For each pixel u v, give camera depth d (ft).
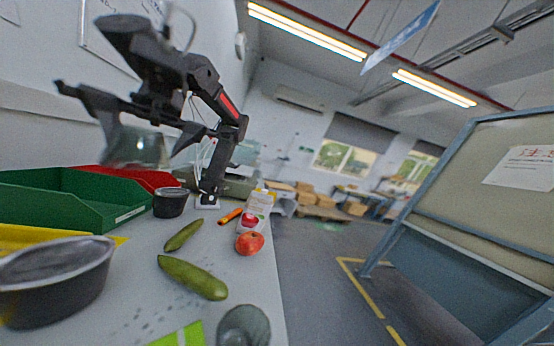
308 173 11.287
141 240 1.093
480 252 2.557
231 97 6.531
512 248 2.289
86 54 1.487
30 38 1.147
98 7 1.418
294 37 6.645
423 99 7.878
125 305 0.690
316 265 4.372
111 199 1.432
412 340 2.884
